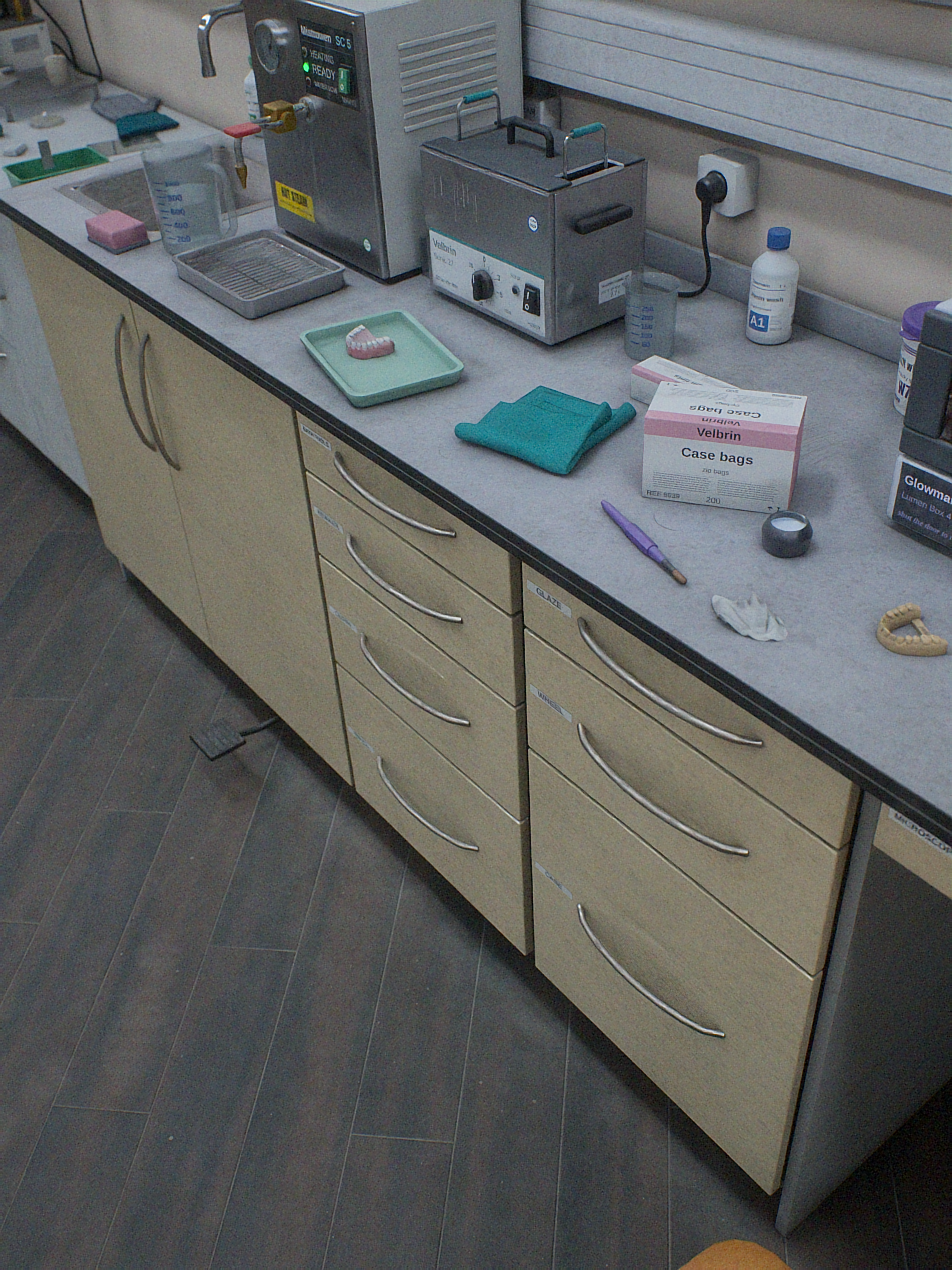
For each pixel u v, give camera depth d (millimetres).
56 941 2069
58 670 2624
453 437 1508
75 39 3243
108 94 3078
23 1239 1681
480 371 1640
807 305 1672
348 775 2155
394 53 1692
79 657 2655
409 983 1968
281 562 1977
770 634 1179
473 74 1787
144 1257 1654
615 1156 1729
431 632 1652
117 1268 1645
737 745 1216
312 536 1839
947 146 1372
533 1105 1795
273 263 1901
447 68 1755
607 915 1596
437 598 1595
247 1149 1765
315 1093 1827
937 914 1382
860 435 1464
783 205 1658
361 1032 1903
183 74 2850
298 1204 1699
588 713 1417
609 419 1487
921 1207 1654
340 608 1865
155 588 2617
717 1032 1484
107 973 2013
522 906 1800
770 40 1520
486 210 1645
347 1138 1770
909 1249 1613
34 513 3114
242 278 1865
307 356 1700
